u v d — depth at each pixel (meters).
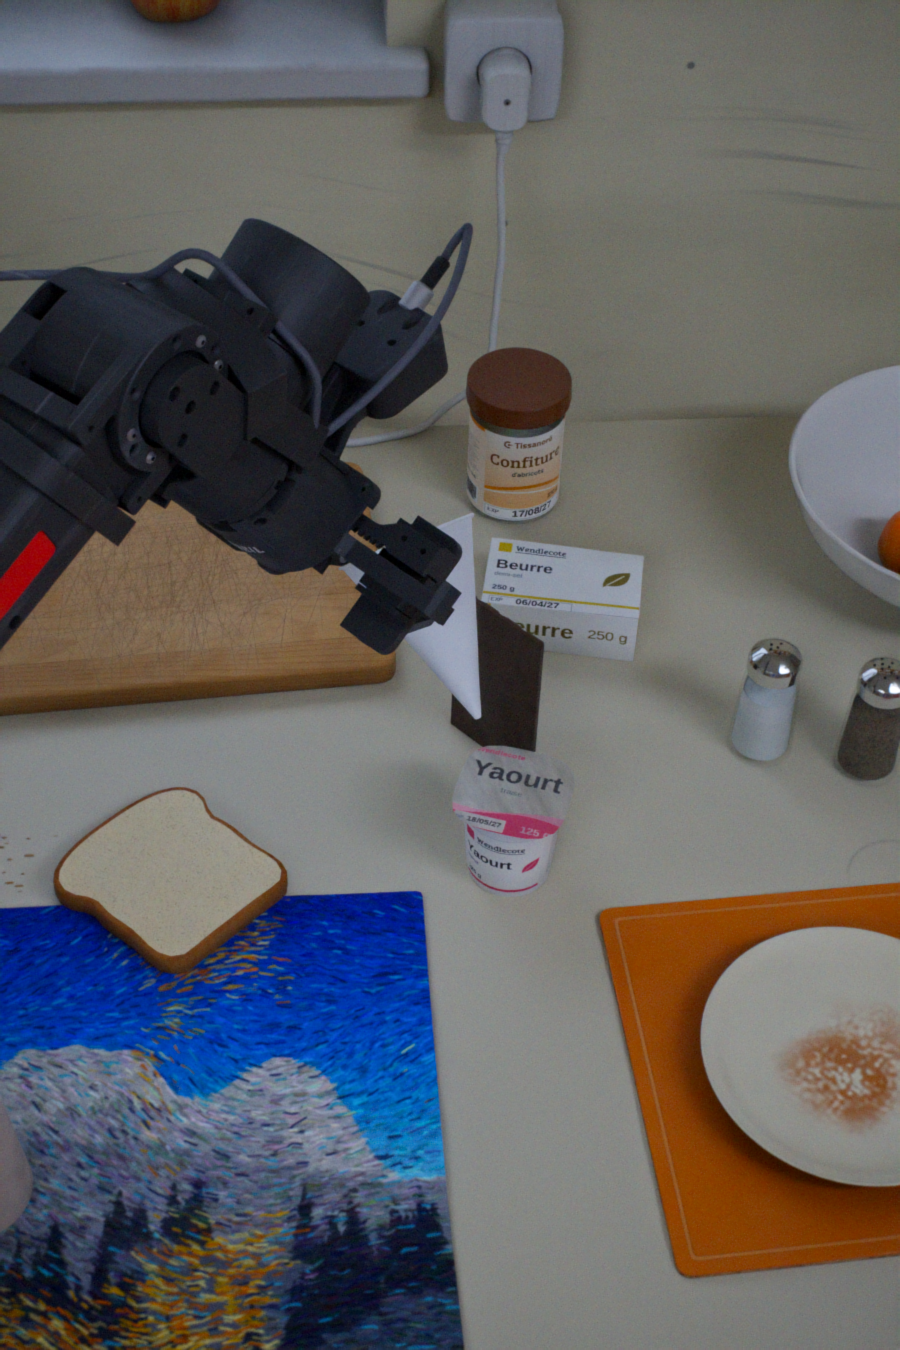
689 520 1.472
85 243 1.558
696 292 1.632
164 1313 1.028
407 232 1.573
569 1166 1.101
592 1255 1.064
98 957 1.185
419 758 1.305
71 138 1.493
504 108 1.428
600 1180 1.095
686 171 1.552
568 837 1.262
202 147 1.507
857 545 1.417
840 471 1.451
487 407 1.393
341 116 1.497
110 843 1.230
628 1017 1.165
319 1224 1.069
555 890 1.233
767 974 1.173
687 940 1.204
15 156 1.500
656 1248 1.068
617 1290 1.050
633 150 1.536
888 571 1.312
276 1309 1.035
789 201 1.578
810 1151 1.094
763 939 1.206
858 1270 1.061
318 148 1.515
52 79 1.431
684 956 1.196
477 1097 1.130
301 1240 1.062
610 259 1.604
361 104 1.492
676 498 1.489
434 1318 1.034
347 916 1.211
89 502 0.765
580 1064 1.147
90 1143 1.099
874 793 1.294
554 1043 1.156
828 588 1.426
